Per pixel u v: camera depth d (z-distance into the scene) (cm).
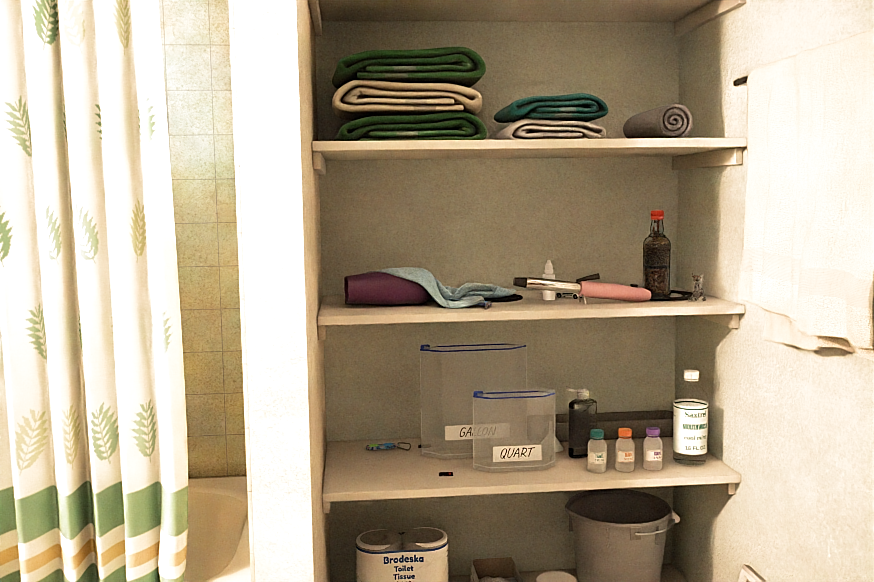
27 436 149.8
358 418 219.3
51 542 155.7
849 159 130.9
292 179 136.5
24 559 149.8
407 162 213.8
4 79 144.5
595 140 177.3
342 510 221.4
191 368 213.2
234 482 212.0
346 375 217.9
